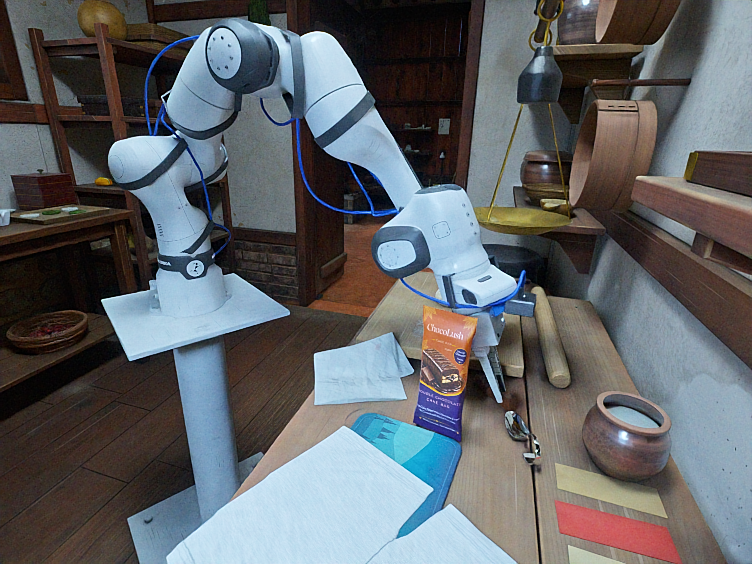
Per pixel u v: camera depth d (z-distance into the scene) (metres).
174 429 1.637
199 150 0.827
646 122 0.738
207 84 0.699
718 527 0.520
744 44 0.600
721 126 0.635
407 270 0.627
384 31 5.788
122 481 1.391
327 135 0.619
